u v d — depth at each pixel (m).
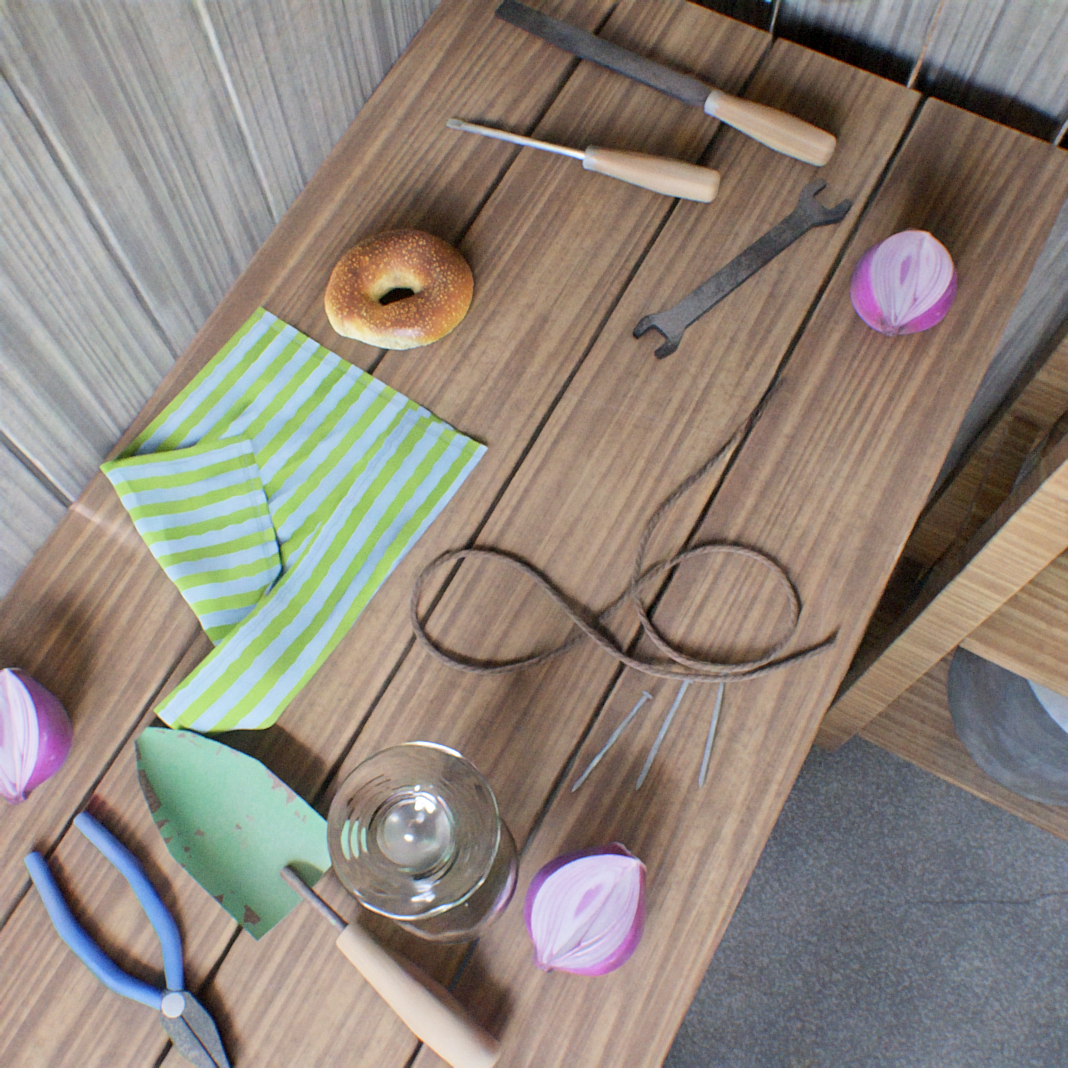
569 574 0.809
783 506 0.823
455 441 0.843
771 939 1.528
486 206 0.917
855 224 0.915
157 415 0.859
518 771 0.762
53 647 0.799
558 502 0.828
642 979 0.716
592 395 0.857
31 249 0.682
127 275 0.785
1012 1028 1.484
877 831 1.573
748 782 0.756
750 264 0.886
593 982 0.716
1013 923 1.529
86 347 0.771
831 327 0.872
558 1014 0.710
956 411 0.846
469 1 0.991
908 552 1.571
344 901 0.736
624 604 0.794
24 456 0.775
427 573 0.807
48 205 0.678
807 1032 1.488
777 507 0.823
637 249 0.900
